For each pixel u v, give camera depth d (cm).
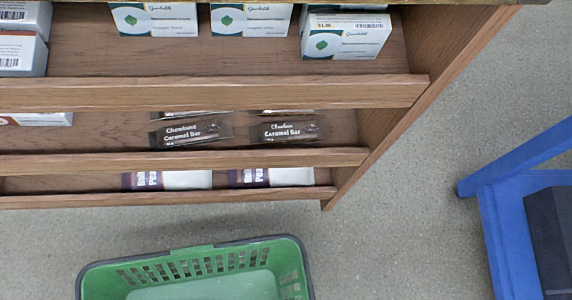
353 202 119.9
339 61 54.1
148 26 51.0
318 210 118.4
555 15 144.6
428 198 122.0
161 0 31.1
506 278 103.1
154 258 88.9
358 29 48.6
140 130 72.5
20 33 47.8
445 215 121.0
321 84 47.9
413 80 49.0
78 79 45.7
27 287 106.6
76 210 113.0
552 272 98.3
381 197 121.0
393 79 48.8
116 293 101.9
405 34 55.5
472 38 40.9
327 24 48.5
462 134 128.8
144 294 108.0
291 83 47.6
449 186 123.6
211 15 49.9
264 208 117.3
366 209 119.6
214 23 51.2
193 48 53.0
